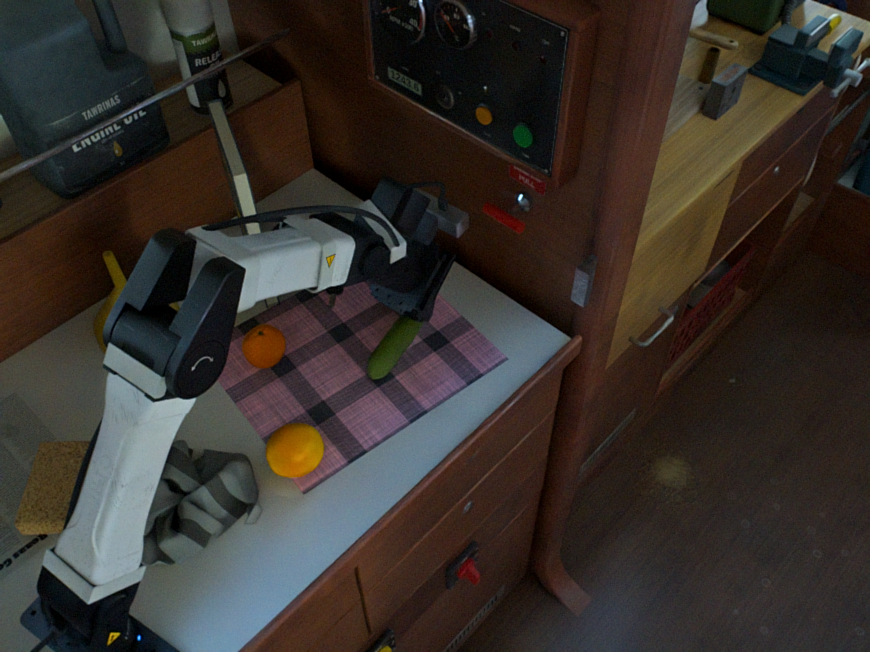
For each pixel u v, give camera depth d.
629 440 2.003
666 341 1.736
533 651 1.685
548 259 1.107
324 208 0.752
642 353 1.636
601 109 0.887
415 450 1.008
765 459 1.974
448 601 1.385
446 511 1.123
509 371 1.085
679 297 1.618
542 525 1.589
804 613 1.731
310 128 1.358
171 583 0.900
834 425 2.035
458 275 1.200
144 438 0.709
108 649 0.801
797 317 2.265
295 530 0.940
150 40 1.247
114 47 1.082
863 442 2.003
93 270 1.134
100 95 1.043
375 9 0.986
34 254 1.049
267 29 1.275
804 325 2.247
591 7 0.809
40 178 1.105
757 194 1.645
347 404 1.051
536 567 1.733
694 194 1.282
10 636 0.864
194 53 1.143
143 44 1.242
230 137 1.033
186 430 1.030
